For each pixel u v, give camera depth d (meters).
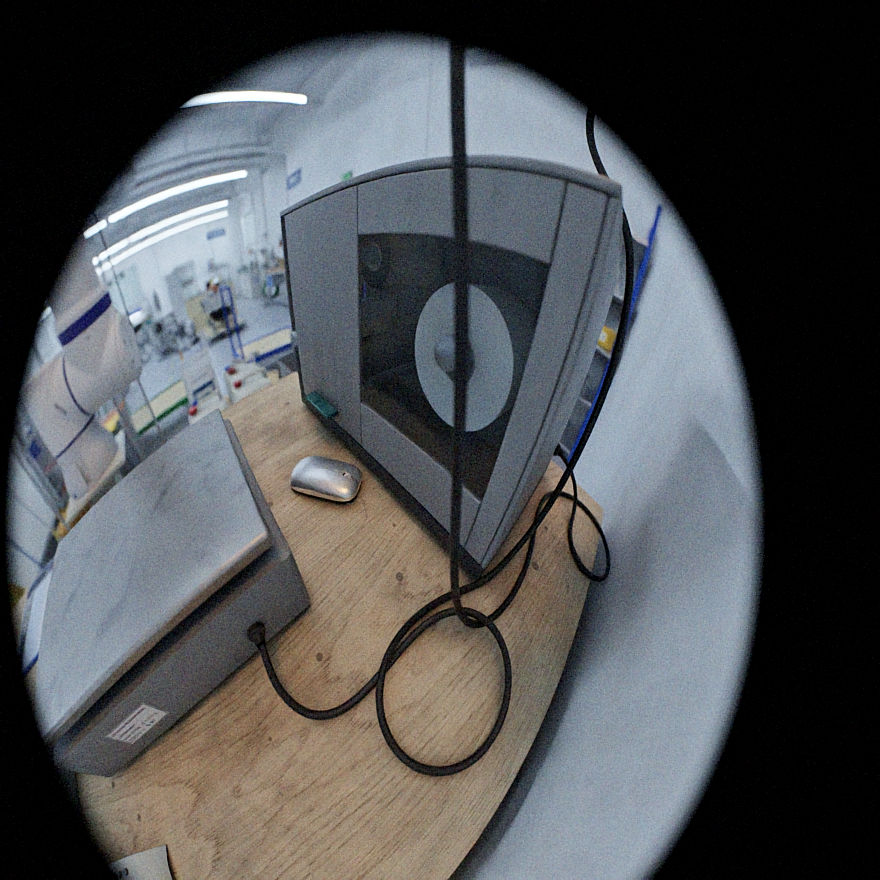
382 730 0.182
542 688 0.203
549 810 0.120
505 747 0.177
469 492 0.218
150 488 0.184
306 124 2.318
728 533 0.064
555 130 0.775
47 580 0.194
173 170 1.739
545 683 0.205
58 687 0.067
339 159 2.494
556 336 0.104
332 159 2.566
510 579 0.273
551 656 0.220
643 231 0.747
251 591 0.167
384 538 0.300
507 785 0.158
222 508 0.171
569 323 0.094
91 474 0.333
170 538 0.153
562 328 0.099
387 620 0.245
